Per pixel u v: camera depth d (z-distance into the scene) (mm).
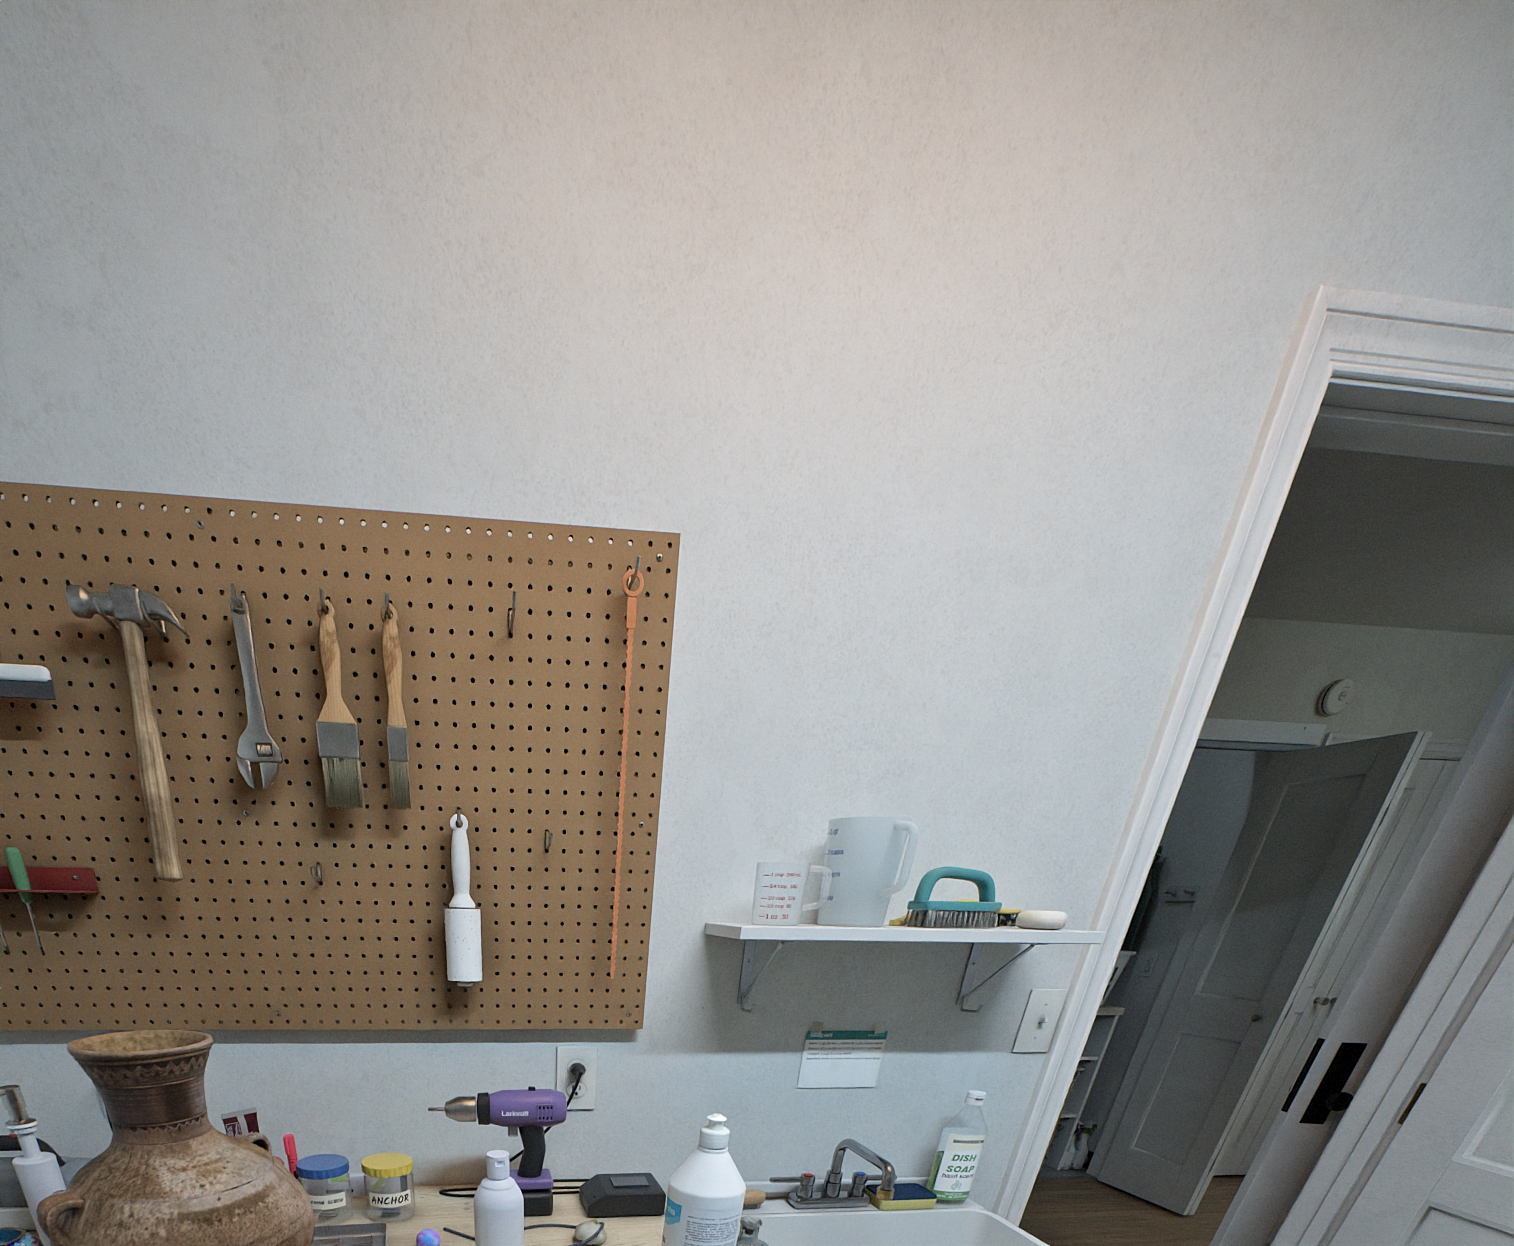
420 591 898
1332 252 863
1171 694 1063
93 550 848
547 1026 1171
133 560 856
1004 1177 1433
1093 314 865
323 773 944
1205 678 1052
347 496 867
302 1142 1240
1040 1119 1367
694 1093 1278
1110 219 829
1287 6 770
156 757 900
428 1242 1033
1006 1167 1426
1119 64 776
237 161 740
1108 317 868
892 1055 1286
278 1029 1126
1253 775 3081
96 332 784
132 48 701
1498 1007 1334
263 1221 763
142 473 838
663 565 913
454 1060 1203
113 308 777
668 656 958
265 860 1017
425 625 915
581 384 844
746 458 891
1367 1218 1542
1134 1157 3644
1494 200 857
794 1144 1349
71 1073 1144
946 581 971
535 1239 1100
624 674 962
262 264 774
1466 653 2877
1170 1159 3478
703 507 908
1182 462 940
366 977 1105
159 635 890
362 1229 1095
